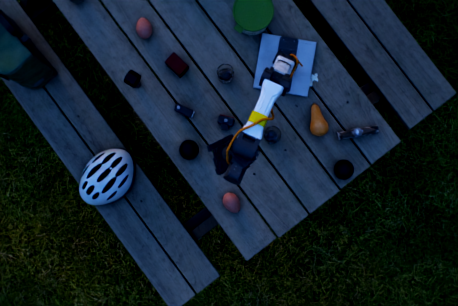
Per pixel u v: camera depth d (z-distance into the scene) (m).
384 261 3.223
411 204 3.226
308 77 2.526
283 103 2.534
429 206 3.230
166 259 2.810
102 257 3.256
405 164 3.232
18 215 3.272
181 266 2.807
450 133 3.233
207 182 2.524
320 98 2.544
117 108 3.287
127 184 2.759
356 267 3.225
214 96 2.541
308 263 3.231
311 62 2.529
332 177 2.516
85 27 2.568
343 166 2.444
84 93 2.858
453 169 3.240
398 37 2.839
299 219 2.508
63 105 2.856
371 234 3.228
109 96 3.299
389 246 3.226
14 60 2.505
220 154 2.194
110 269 3.252
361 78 3.271
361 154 2.517
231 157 2.159
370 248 3.228
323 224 3.240
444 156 3.244
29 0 2.852
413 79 2.828
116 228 2.822
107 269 3.252
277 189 2.516
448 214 3.228
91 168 2.718
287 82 2.081
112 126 3.290
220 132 2.533
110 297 3.244
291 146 2.524
